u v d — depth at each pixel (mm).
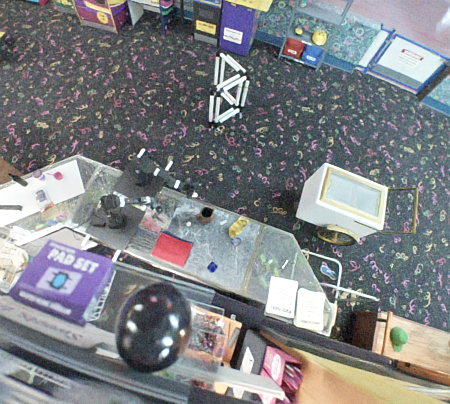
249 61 4169
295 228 3232
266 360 1203
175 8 4308
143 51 4044
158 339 563
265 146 3608
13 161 3179
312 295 1994
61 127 3419
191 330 644
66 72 3767
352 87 4206
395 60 3955
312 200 2631
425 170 3764
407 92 4335
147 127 3538
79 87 3683
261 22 4048
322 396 786
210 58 4111
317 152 3661
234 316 1841
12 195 2066
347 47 3917
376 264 3167
